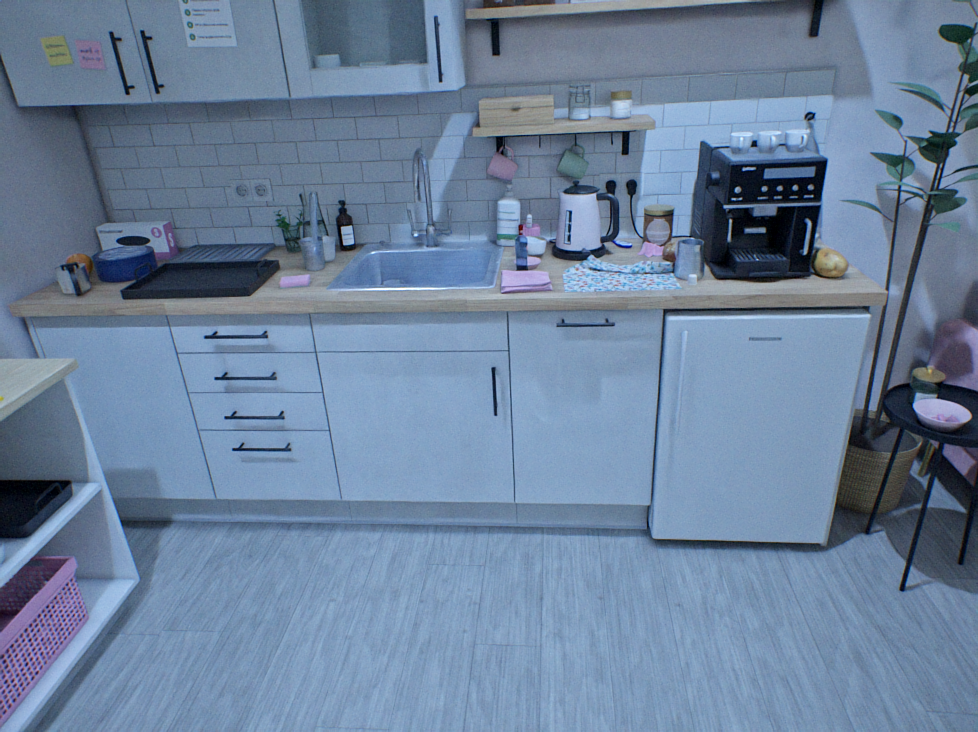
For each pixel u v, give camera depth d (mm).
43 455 1952
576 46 2206
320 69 1996
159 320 2119
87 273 2174
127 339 2159
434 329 2049
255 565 2312
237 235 2579
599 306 1928
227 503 2499
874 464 2296
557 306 1939
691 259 1978
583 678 1846
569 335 2018
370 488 2331
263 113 2376
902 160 1989
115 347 2176
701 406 2037
